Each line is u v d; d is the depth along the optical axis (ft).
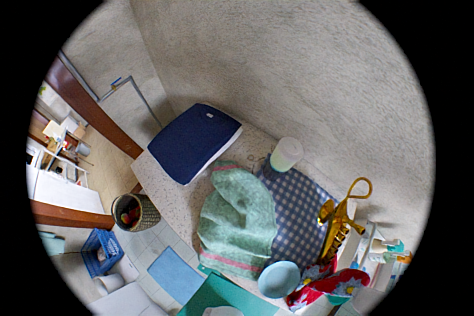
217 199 0.959
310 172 1.130
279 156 0.735
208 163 1.146
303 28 0.357
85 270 1.278
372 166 0.595
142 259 2.556
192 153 1.094
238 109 1.384
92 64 0.777
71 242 1.284
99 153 4.488
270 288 0.644
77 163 4.194
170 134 1.203
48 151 1.508
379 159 0.512
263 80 0.866
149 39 1.113
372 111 0.401
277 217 0.948
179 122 1.279
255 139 1.319
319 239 0.818
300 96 0.757
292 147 0.686
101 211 2.895
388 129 0.358
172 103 2.701
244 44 0.675
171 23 0.733
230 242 0.788
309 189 1.046
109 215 2.993
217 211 0.871
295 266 0.688
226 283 0.991
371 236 0.669
